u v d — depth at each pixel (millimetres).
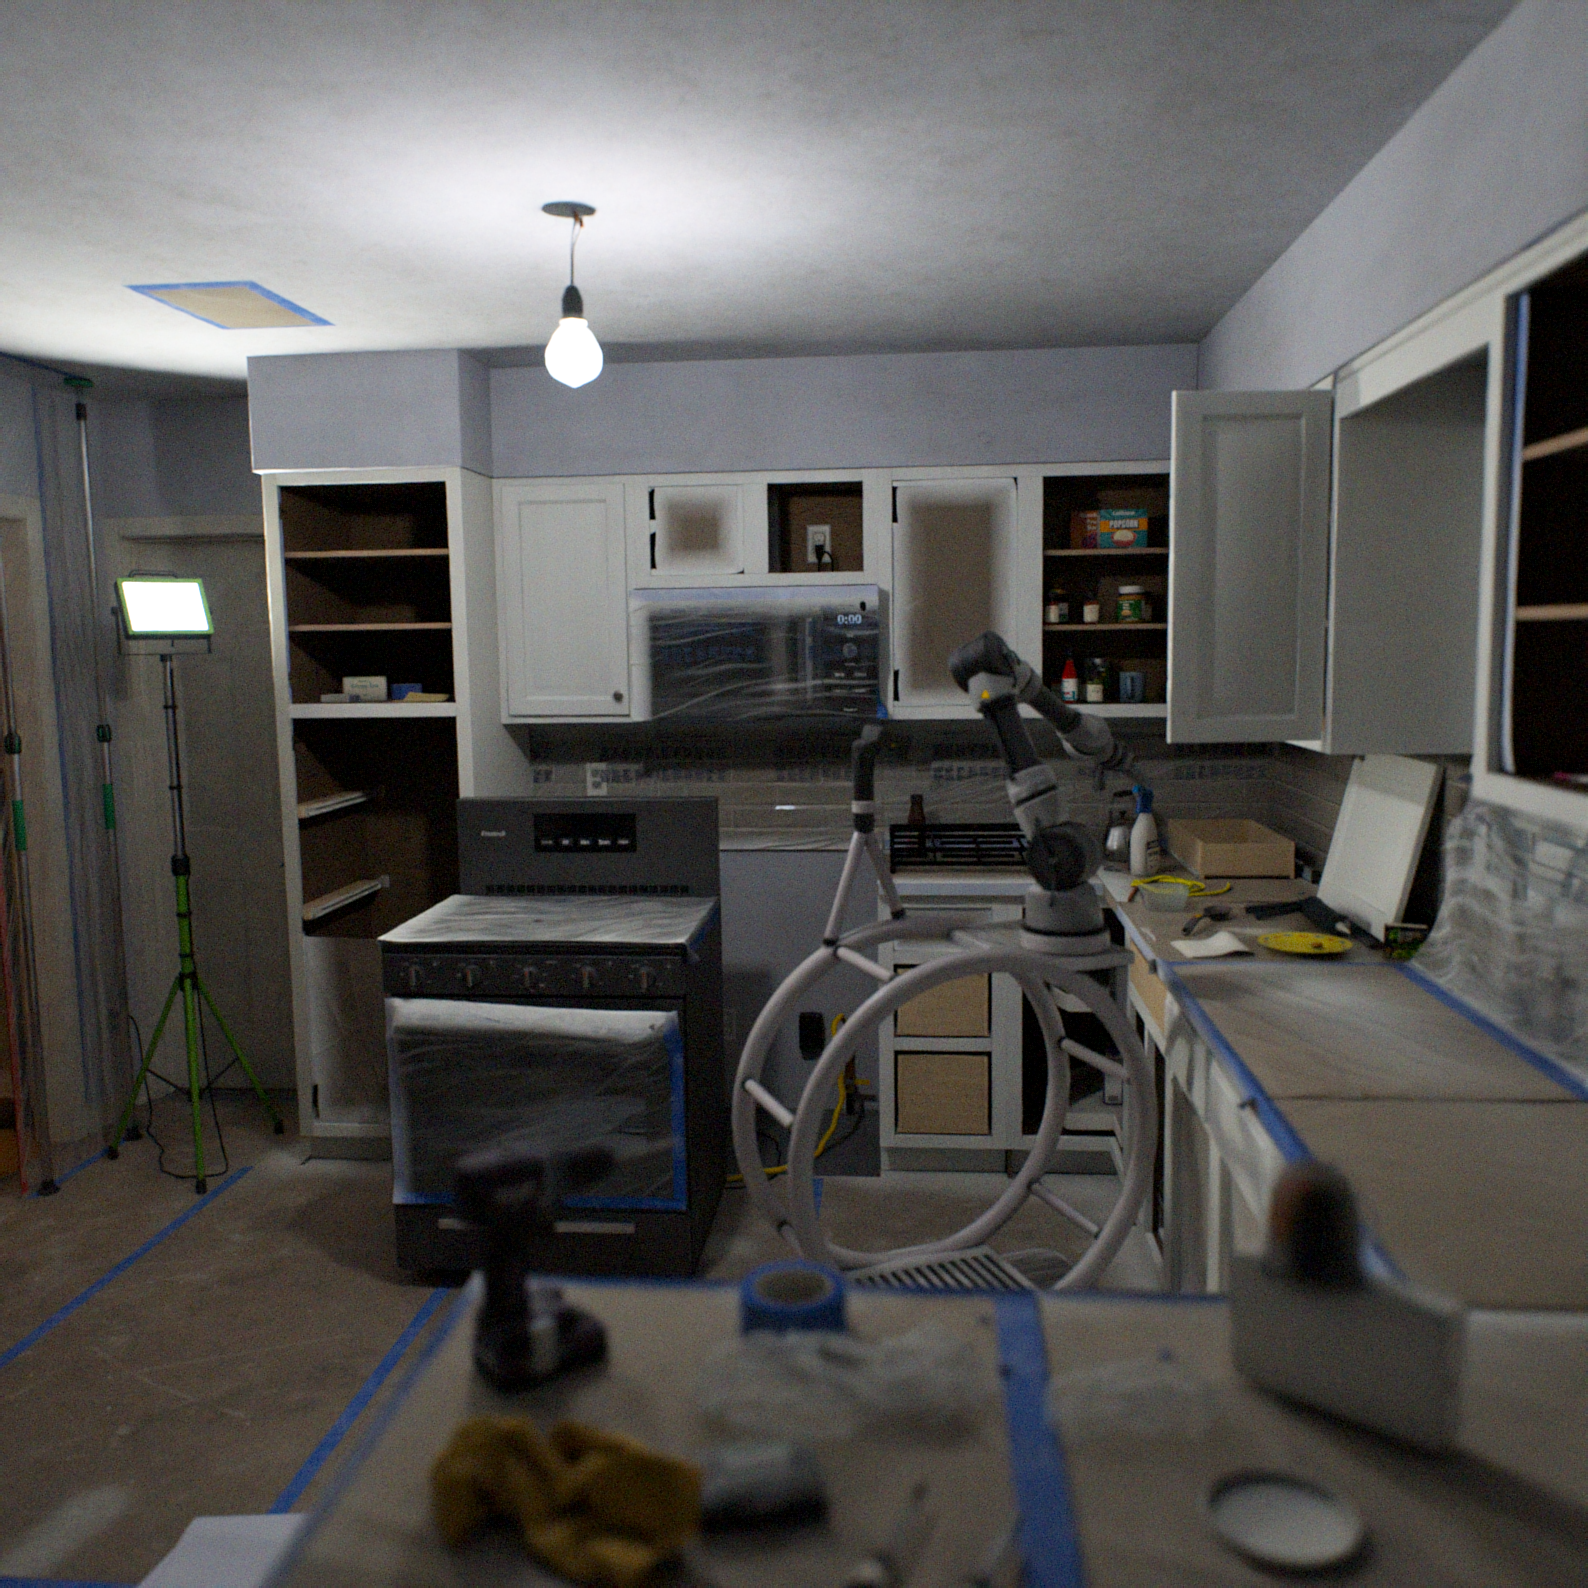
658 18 1886
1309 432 2820
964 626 4265
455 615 4090
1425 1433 1193
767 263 3128
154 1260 3684
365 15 1863
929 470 4208
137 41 1932
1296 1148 1905
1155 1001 3266
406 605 4717
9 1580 2425
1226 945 3076
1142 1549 1086
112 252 2959
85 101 2141
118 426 4747
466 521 4093
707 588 4232
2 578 3951
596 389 4249
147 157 2389
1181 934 3291
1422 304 2252
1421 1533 1100
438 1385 1342
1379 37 1984
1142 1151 2801
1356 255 2592
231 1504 2630
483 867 3964
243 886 4992
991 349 4111
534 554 4329
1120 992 2748
